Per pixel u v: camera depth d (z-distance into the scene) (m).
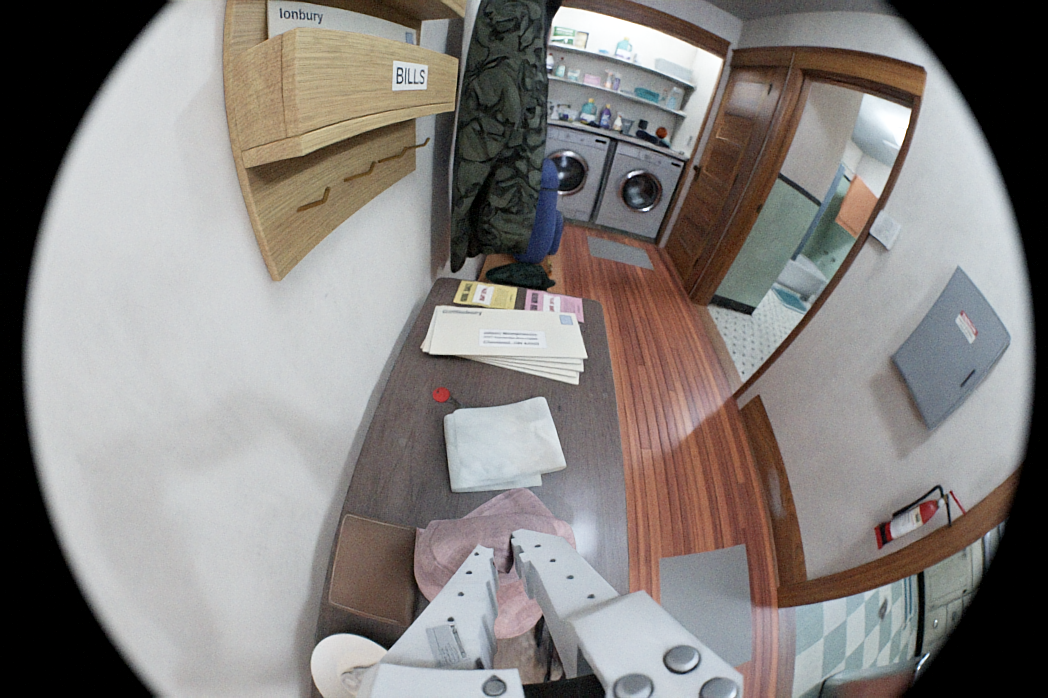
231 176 0.097
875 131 0.949
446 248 0.664
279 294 0.178
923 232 0.328
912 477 0.354
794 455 1.008
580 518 0.309
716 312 2.148
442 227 0.595
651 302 2.047
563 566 0.072
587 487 0.336
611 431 0.393
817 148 1.049
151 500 0.055
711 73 1.565
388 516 0.276
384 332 0.406
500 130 0.368
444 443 0.348
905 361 0.447
